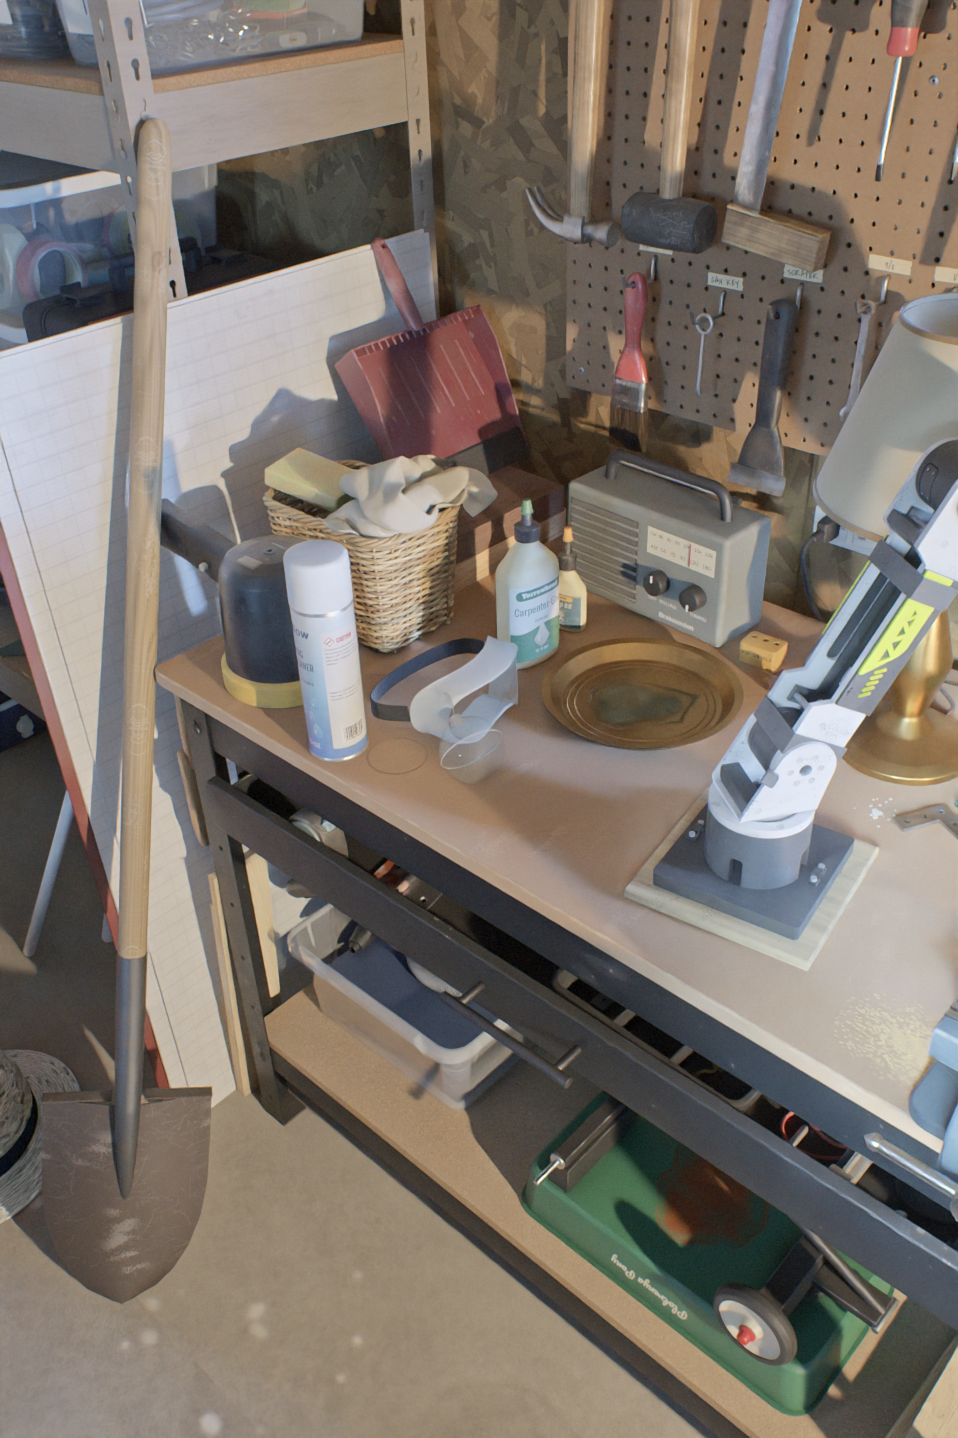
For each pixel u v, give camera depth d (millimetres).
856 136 1294
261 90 1470
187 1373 1651
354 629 1280
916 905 1135
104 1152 1689
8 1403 1627
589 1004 1298
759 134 1324
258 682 1422
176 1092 1717
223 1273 1766
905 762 1281
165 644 1630
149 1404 1619
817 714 1041
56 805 2661
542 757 1338
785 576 1634
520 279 1719
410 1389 1624
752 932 1097
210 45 1433
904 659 1024
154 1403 1620
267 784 1593
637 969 1102
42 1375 1655
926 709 1294
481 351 1791
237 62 1465
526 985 1242
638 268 1550
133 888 1580
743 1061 1093
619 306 1595
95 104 1393
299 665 1293
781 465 1473
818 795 1086
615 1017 1283
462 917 1416
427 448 1706
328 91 1539
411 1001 1789
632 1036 1215
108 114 1380
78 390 1422
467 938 1298
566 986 1300
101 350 1427
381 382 1685
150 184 1366
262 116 1484
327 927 2066
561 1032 1228
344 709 1309
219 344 1540
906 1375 1420
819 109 1308
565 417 1775
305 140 1541
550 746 1354
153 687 1526
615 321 1610
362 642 1528
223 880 1698
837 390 1437
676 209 1398
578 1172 1546
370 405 1635
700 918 1114
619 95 1461
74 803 1622
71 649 1528
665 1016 1143
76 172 1792
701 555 1449
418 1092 1768
